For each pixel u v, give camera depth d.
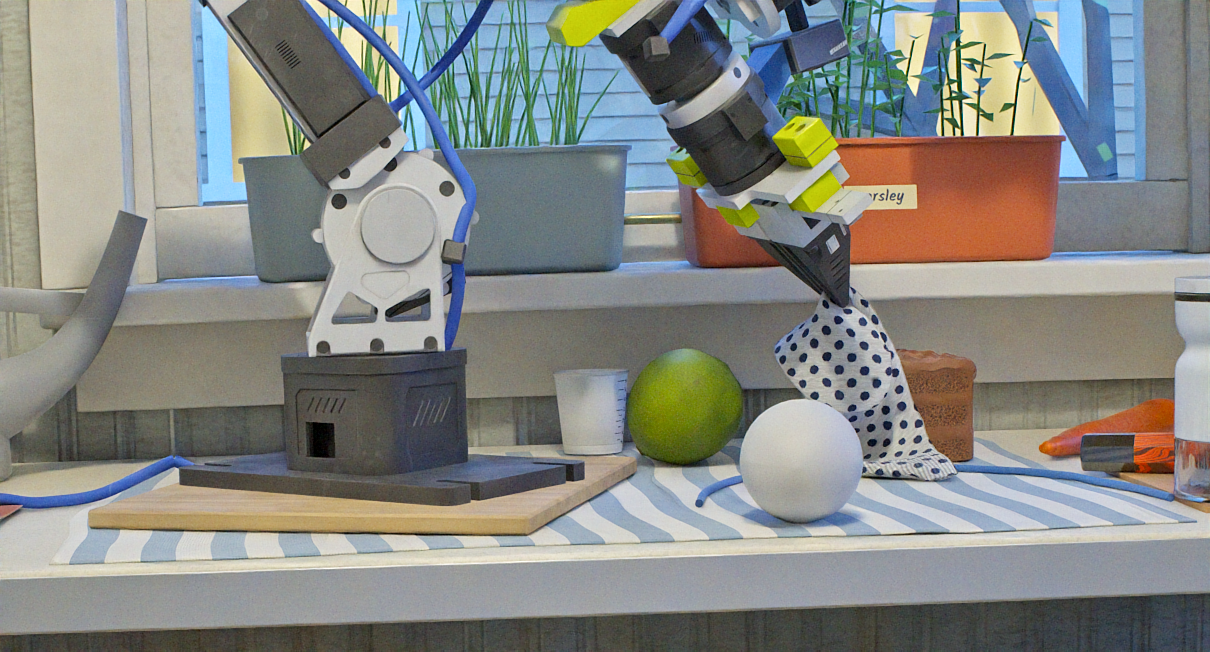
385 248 1.148
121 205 1.446
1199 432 1.059
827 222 1.183
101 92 1.435
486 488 1.115
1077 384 1.467
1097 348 1.451
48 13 1.427
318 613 1.011
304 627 1.503
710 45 1.161
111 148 1.440
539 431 1.479
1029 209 1.383
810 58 1.199
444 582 1.007
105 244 1.450
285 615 1.011
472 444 1.481
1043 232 1.386
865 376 1.227
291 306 1.385
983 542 1.002
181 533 1.111
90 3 1.426
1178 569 1.001
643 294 1.380
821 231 1.184
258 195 1.389
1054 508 1.085
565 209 1.388
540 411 1.477
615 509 1.140
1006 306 1.448
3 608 1.013
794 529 1.043
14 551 1.075
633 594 1.007
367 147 1.140
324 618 1.011
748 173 1.186
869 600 1.005
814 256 1.198
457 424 1.194
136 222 1.358
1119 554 1.000
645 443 1.308
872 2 1.394
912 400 1.254
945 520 1.058
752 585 1.005
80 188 1.445
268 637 1.504
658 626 1.498
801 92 1.395
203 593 1.010
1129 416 1.334
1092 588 1.003
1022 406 1.470
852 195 1.136
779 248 1.231
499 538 1.050
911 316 1.450
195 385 1.466
